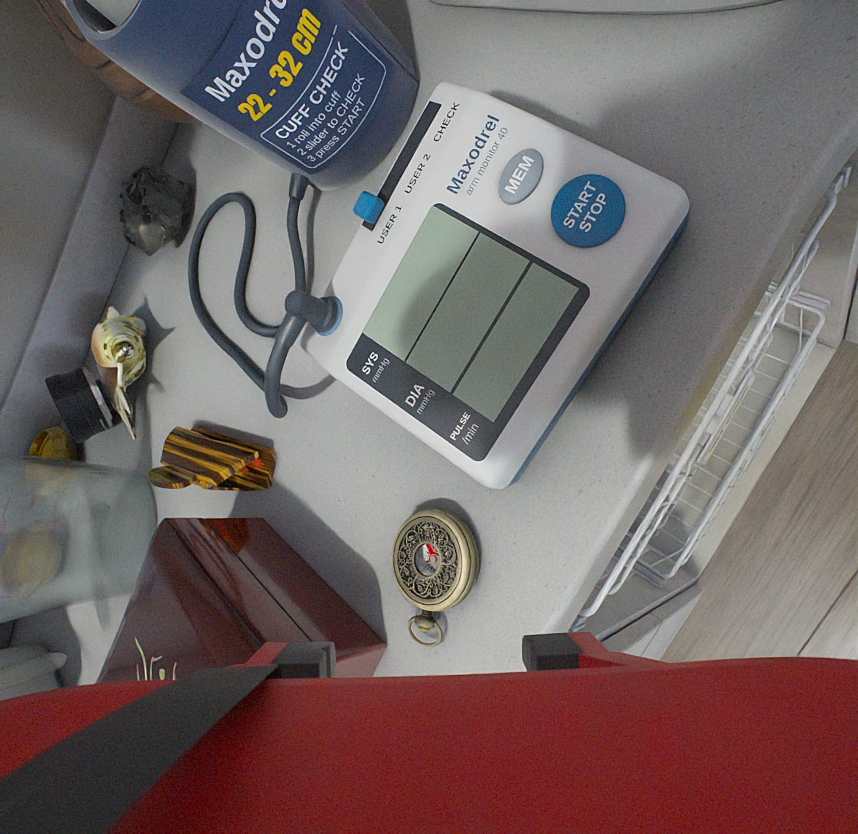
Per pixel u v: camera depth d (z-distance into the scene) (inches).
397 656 10.67
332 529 12.16
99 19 10.58
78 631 18.28
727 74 8.69
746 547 37.64
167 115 15.28
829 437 35.76
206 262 16.93
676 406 8.43
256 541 12.28
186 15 9.02
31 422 20.84
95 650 17.45
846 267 22.01
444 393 8.88
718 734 2.03
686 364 8.42
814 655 34.60
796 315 30.88
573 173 8.12
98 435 19.55
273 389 9.85
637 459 8.64
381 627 11.00
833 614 34.34
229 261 16.18
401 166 9.30
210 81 9.94
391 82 11.93
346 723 2.22
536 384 8.37
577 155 8.10
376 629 11.06
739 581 37.56
